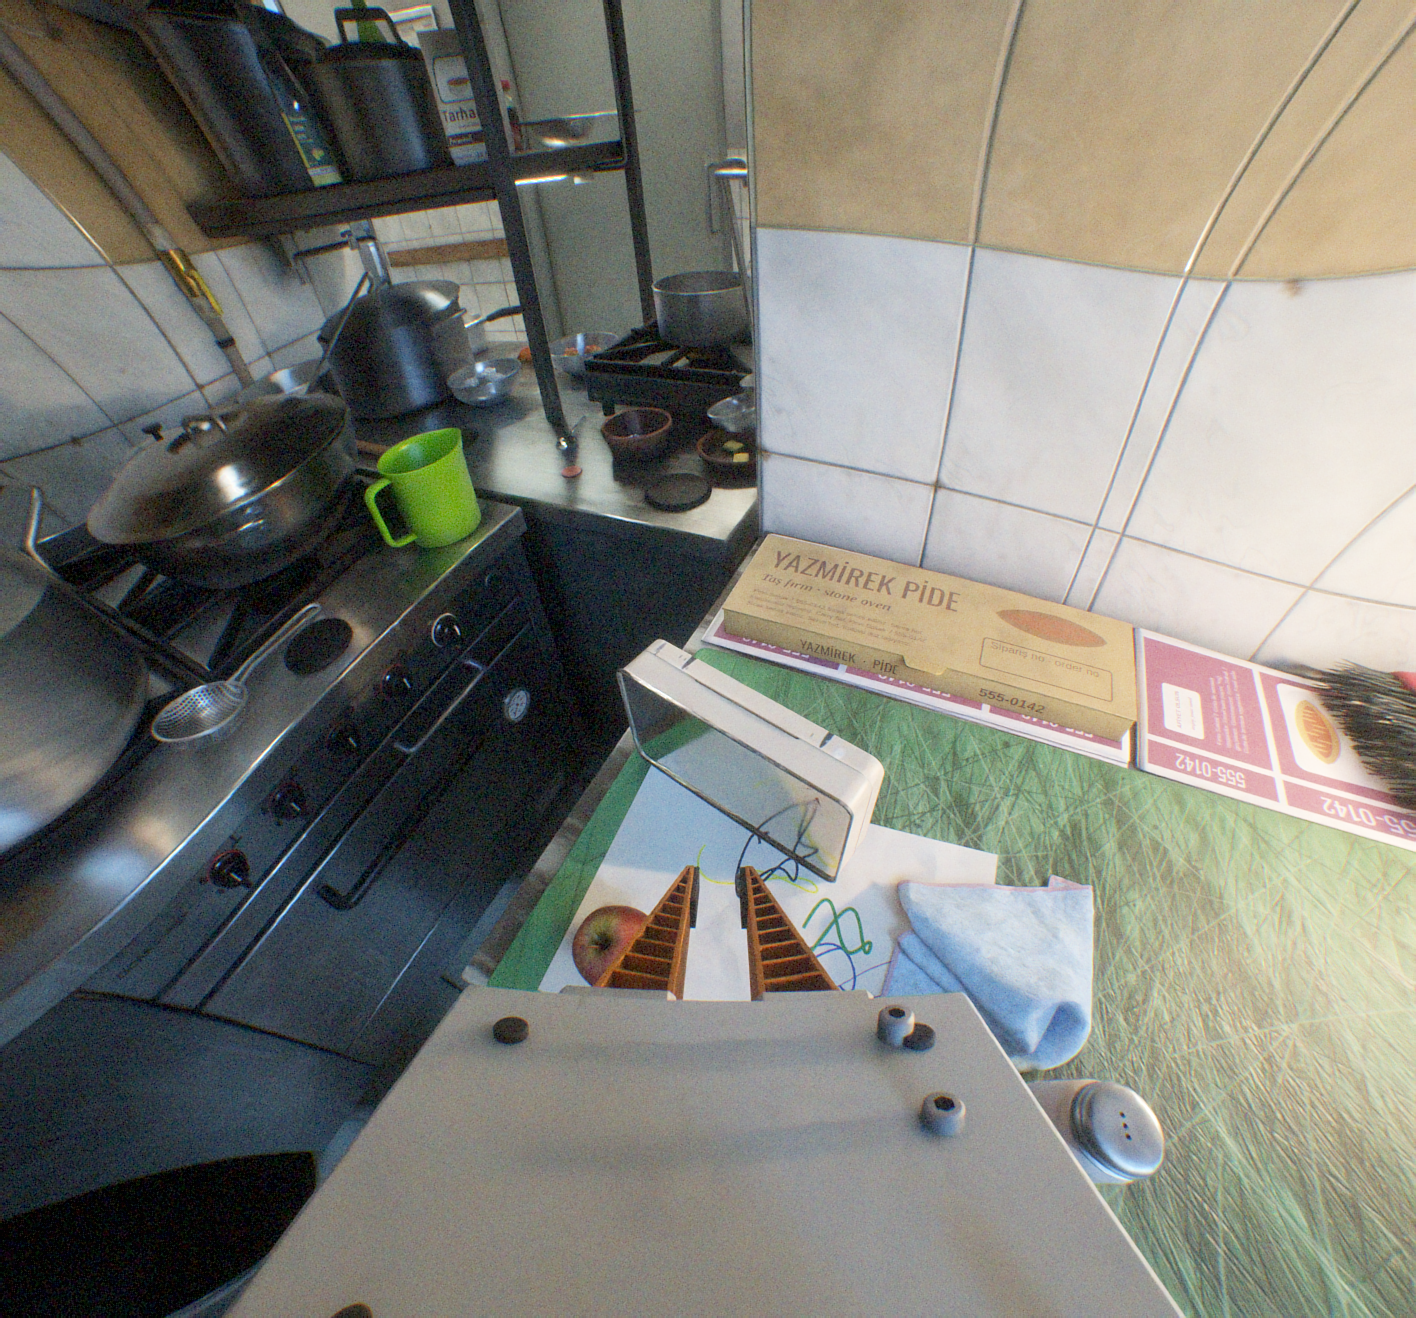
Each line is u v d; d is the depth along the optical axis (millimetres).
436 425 1189
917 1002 102
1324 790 469
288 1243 53
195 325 1200
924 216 464
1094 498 573
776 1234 55
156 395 1176
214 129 963
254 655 708
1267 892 399
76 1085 531
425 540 860
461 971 1246
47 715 523
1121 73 350
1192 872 418
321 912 777
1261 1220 286
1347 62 326
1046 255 441
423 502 809
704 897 450
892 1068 84
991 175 417
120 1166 594
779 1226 56
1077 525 603
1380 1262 282
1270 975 360
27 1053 492
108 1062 547
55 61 989
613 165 1048
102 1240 817
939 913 402
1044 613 606
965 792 494
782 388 654
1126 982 370
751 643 654
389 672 810
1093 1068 336
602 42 1813
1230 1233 283
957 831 470
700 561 892
